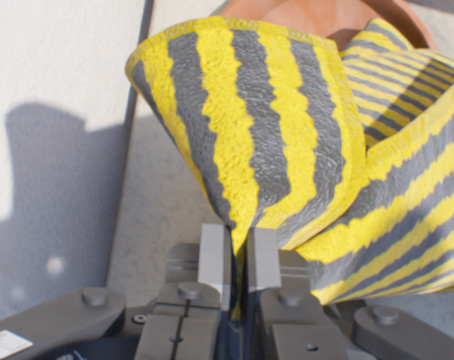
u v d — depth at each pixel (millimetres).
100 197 641
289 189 272
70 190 604
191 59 300
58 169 585
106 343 220
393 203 316
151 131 618
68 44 559
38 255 589
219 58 299
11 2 500
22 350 201
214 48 301
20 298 583
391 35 509
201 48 302
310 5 568
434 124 349
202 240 258
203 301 226
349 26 563
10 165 538
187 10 599
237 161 273
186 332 202
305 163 278
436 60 494
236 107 286
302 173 276
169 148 616
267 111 286
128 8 610
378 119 377
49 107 559
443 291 489
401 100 407
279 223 279
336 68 312
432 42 534
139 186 626
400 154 321
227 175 272
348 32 563
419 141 335
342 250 294
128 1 608
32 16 520
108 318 218
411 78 444
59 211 598
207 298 228
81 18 564
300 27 572
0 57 504
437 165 355
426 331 220
